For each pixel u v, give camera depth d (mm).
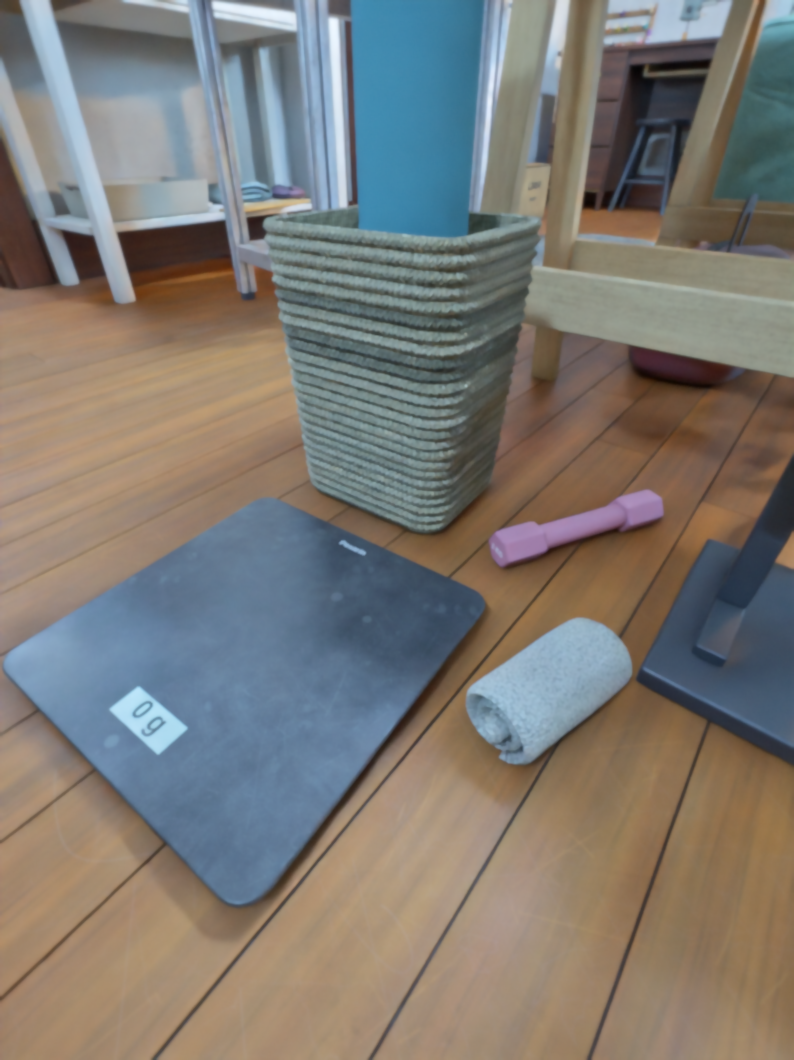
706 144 1119
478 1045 253
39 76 1390
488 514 611
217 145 1206
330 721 368
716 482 668
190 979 273
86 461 712
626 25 2958
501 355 523
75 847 324
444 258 389
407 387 468
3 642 456
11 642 456
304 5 820
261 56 1744
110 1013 262
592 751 375
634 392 905
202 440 761
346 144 1862
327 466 603
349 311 460
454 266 392
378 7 362
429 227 438
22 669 404
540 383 938
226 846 303
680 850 323
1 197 1410
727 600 449
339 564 503
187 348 1096
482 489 630
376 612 452
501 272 450
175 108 1670
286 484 664
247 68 1793
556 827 333
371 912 297
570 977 274
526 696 345
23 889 306
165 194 1454
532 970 276
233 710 375
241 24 1391
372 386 494
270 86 1806
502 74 575
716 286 708
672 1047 253
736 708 380
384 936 288
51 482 668
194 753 348
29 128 1415
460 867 315
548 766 366
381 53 375
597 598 499
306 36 843
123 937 287
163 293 1486
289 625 440
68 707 377
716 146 1242
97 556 550
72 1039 255
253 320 1264
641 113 3099
